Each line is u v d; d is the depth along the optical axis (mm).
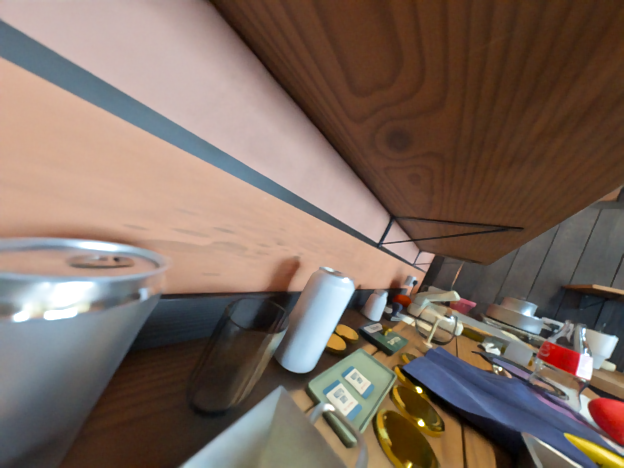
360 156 266
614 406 260
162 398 130
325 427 146
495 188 242
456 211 352
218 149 165
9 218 104
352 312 465
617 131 131
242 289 237
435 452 155
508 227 346
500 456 171
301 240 286
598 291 838
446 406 218
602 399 274
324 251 342
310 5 114
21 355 51
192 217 169
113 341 71
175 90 133
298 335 195
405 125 184
